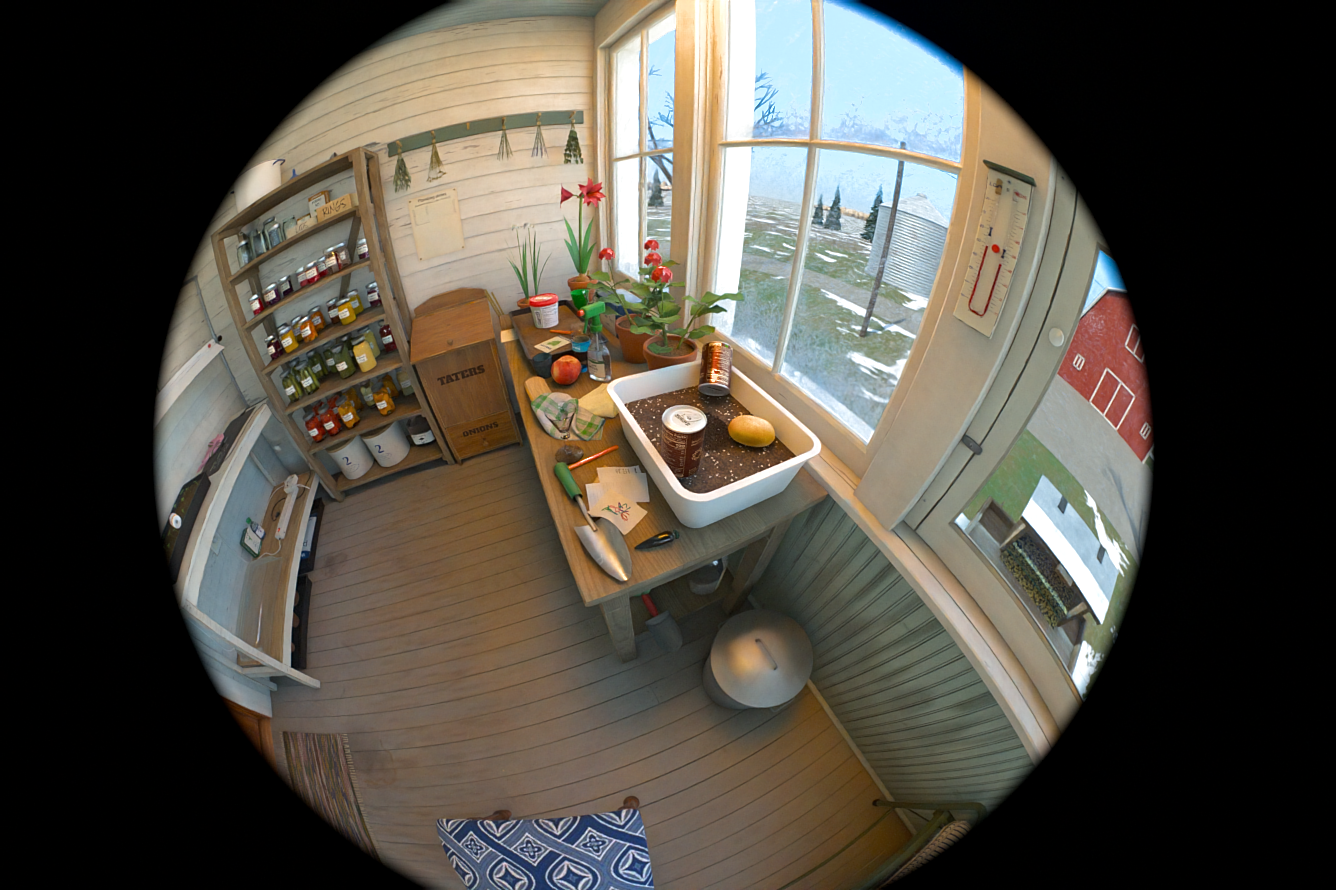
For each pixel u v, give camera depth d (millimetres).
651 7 485
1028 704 256
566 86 992
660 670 1079
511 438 1855
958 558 499
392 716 803
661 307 804
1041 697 250
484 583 1300
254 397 1105
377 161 830
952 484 519
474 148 1056
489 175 1190
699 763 819
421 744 753
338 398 1315
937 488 532
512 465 1814
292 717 605
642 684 1039
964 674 426
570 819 428
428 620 1140
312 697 724
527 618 1205
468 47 624
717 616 1235
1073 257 164
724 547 631
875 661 692
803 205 593
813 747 819
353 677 870
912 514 602
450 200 1179
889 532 608
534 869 295
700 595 1105
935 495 539
